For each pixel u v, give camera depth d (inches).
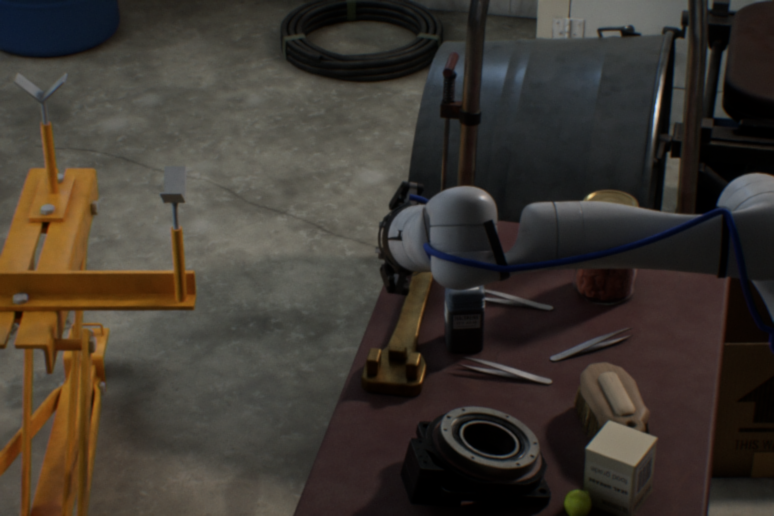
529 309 93.17
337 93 168.42
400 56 169.98
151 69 172.70
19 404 128.26
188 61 174.13
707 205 145.05
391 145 159.95
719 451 119.94
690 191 99.07
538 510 79.87
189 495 119.74
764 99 122.48
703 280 95.41
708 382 87.82
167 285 104.82
